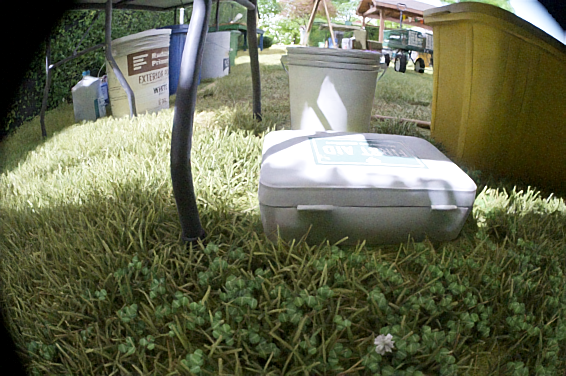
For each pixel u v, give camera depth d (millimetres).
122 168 498
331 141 441
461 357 241
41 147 636
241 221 387
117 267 295
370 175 348
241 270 284
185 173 294
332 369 207
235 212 406
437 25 590
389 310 258
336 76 569
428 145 466
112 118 1060
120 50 763
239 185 494
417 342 240
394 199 345
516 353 207
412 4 8849
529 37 338
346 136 468
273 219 350
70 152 573
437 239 393
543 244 325
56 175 497
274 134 463
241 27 4676
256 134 701
